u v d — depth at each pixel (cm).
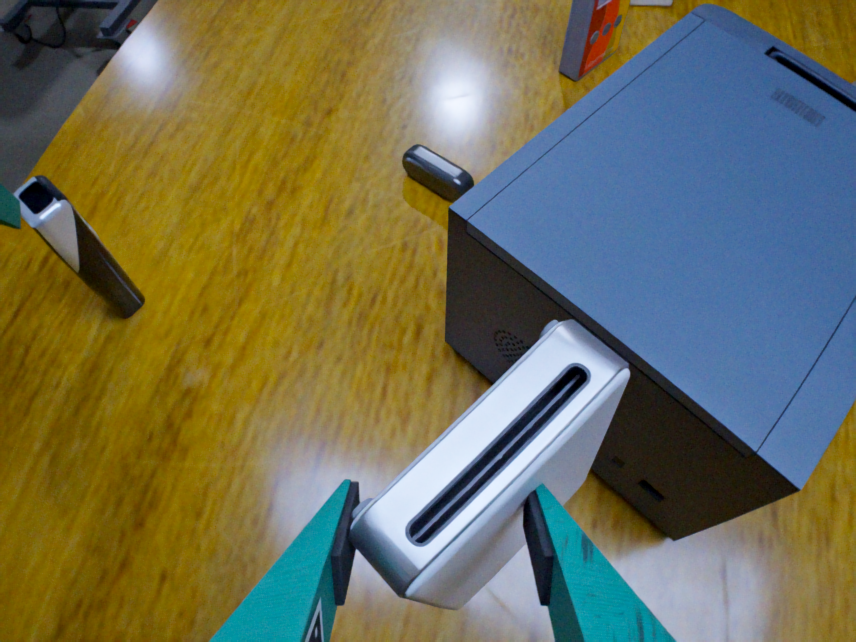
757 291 25.2
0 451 38.5
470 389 39.9
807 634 31.9
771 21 57.6
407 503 12.9
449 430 13.7
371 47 55.8
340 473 37.6
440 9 58.3
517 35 56.2
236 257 45.2
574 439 14.0
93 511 36.6
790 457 21.8
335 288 43.7
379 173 48.5
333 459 38.0
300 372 40.8
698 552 34.6
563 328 14.3
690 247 26.3
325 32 57.1
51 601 33.9
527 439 13.9
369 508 13.0
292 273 44.4
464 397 39.7
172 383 40.6
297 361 41.2
